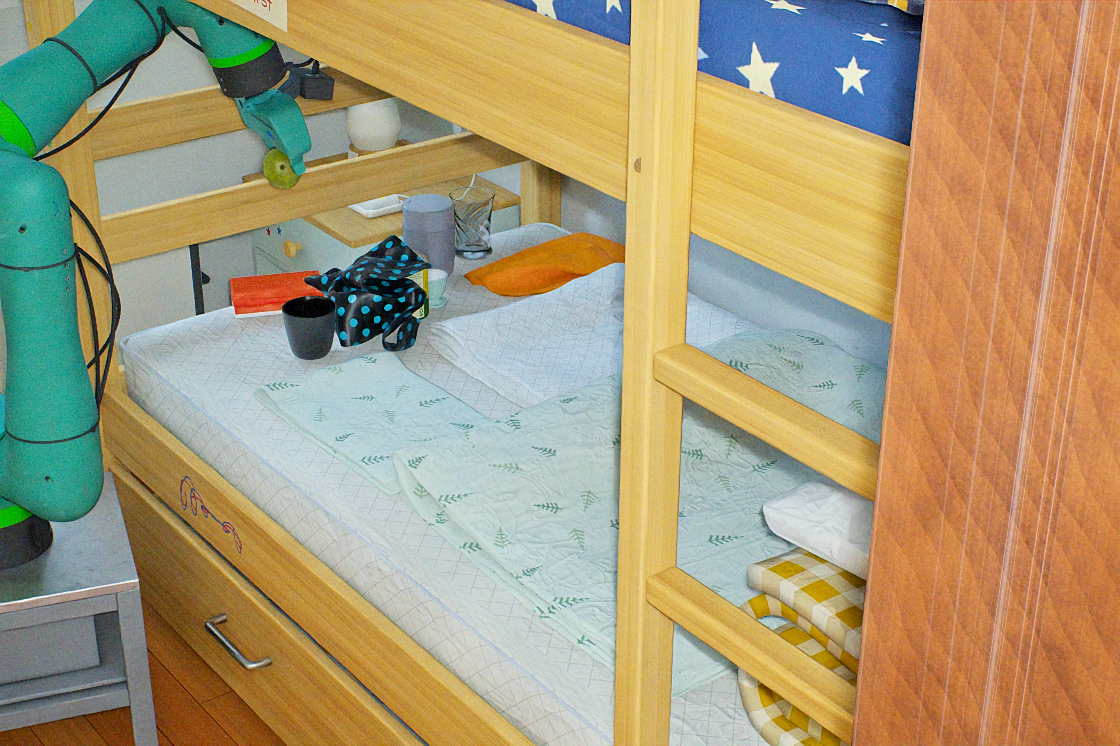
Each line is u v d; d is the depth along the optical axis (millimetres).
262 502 2564
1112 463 650
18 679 2647
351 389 2682
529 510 2310
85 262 2820
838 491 1821
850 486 1409
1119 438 644
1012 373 677
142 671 2649
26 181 2251
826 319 2908
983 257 673
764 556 2252
